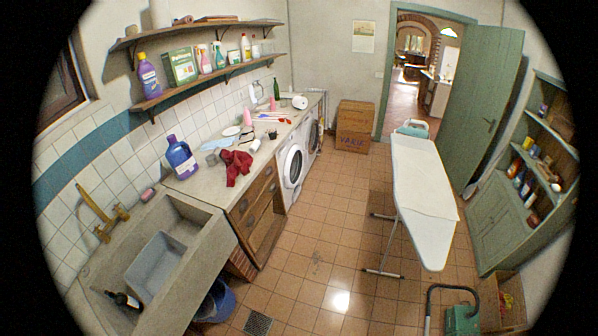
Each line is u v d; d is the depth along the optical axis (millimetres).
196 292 693
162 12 603
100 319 348
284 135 1386
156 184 1017
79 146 504
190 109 1189
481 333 772
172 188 985
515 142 1055
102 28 417
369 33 1970
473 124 1650
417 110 4141
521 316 586
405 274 1341
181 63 864
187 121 1191
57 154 387
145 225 820
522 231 793
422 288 1219
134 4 511
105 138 645
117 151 730
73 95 479
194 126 1266
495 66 1133
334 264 1487
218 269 853
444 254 625
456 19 1396
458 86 1873
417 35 9983
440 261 606
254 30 1600
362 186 2193
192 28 821
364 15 1837
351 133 2562
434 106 3695
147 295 628
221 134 1476
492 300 816
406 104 4456
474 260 1293
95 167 610
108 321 359
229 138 1388
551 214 539
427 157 1146
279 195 1625
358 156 2668
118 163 746
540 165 773
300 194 2142
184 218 1085
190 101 1170
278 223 1747
